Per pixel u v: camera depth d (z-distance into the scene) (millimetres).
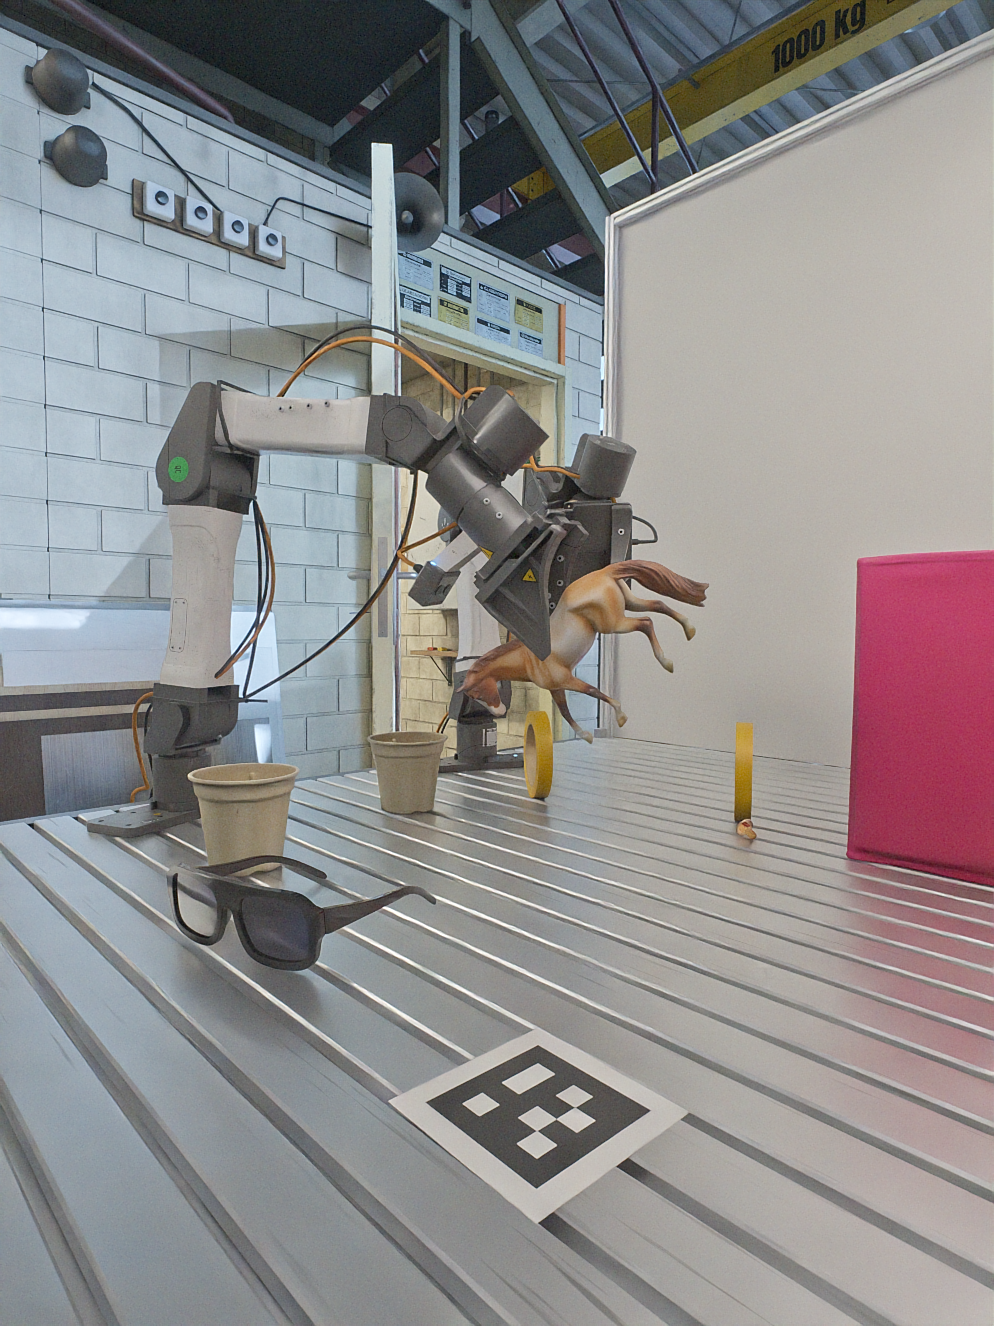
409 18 3235
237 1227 275
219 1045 391
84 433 2076
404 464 774
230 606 858
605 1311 239
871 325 1142
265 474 2440
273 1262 258
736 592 1313
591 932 550
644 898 606
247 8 3187
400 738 942
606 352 1475
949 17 6332
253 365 2400
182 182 2229
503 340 3139
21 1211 279
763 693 1283
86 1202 283
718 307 1323
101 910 574
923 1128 328
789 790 1017
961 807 647
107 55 5292
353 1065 379
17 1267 255
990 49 1016
